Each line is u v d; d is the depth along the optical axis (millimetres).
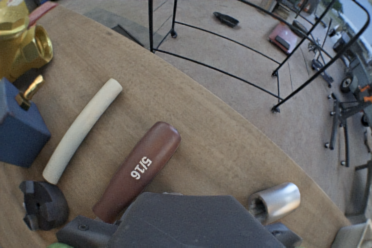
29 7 1371
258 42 1689
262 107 1284
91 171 126
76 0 1788
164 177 136
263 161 154
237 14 1934
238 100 1270
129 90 164
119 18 1536
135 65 178
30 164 108
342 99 1709
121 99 159
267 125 1221
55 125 135
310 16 3538
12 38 74
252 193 139
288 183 123
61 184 114
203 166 144
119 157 136
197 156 147
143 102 161
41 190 87
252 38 1700
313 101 1469
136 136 146
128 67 176
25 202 76
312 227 124
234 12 1948
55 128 134
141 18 1568
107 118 149
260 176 147
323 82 1707
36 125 105
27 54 111
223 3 2043
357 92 1342
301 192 144
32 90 98
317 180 1083
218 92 1270
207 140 155
